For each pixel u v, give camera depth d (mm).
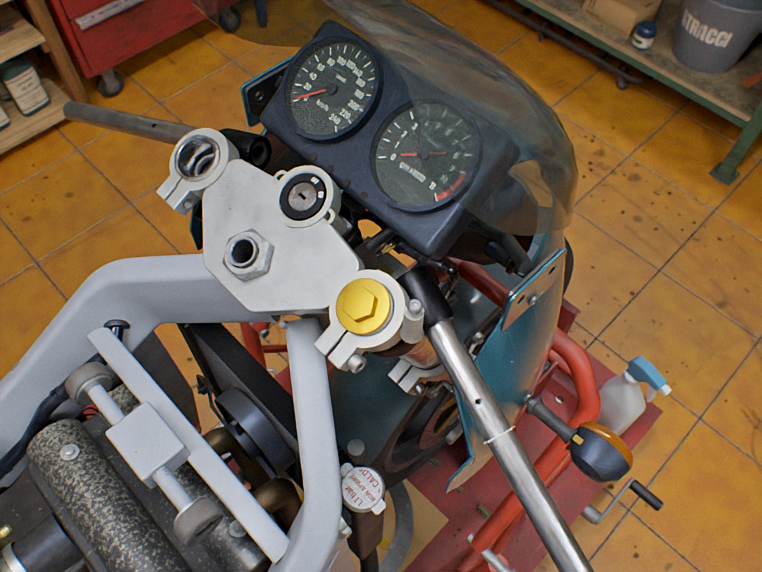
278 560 534
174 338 1789
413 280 487
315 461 507
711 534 1514
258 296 490
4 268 1913
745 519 1533
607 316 1843
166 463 545
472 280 822
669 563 1478
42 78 2274
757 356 1776
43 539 626
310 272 482
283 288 485
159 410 592
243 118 2274
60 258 1935
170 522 635
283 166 779
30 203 2052
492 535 886
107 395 580
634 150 2213
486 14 2626
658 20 2210
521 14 2467
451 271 592
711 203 2082
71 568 803
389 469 1127
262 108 641
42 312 1830
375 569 902
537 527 449
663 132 2260
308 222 491
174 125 619
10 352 1759
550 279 534
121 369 618
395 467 1158
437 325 483
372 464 988
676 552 1494
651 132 2259
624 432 1445
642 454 1621
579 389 777
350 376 907
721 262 1952
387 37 2535
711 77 2047
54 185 2095
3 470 670
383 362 879
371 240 596
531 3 2294
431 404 1335
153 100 2322
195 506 513
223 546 610
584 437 607
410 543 1303
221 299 601
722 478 1588
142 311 650
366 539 746
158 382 814
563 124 2275
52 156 2166
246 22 2581
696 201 2085
